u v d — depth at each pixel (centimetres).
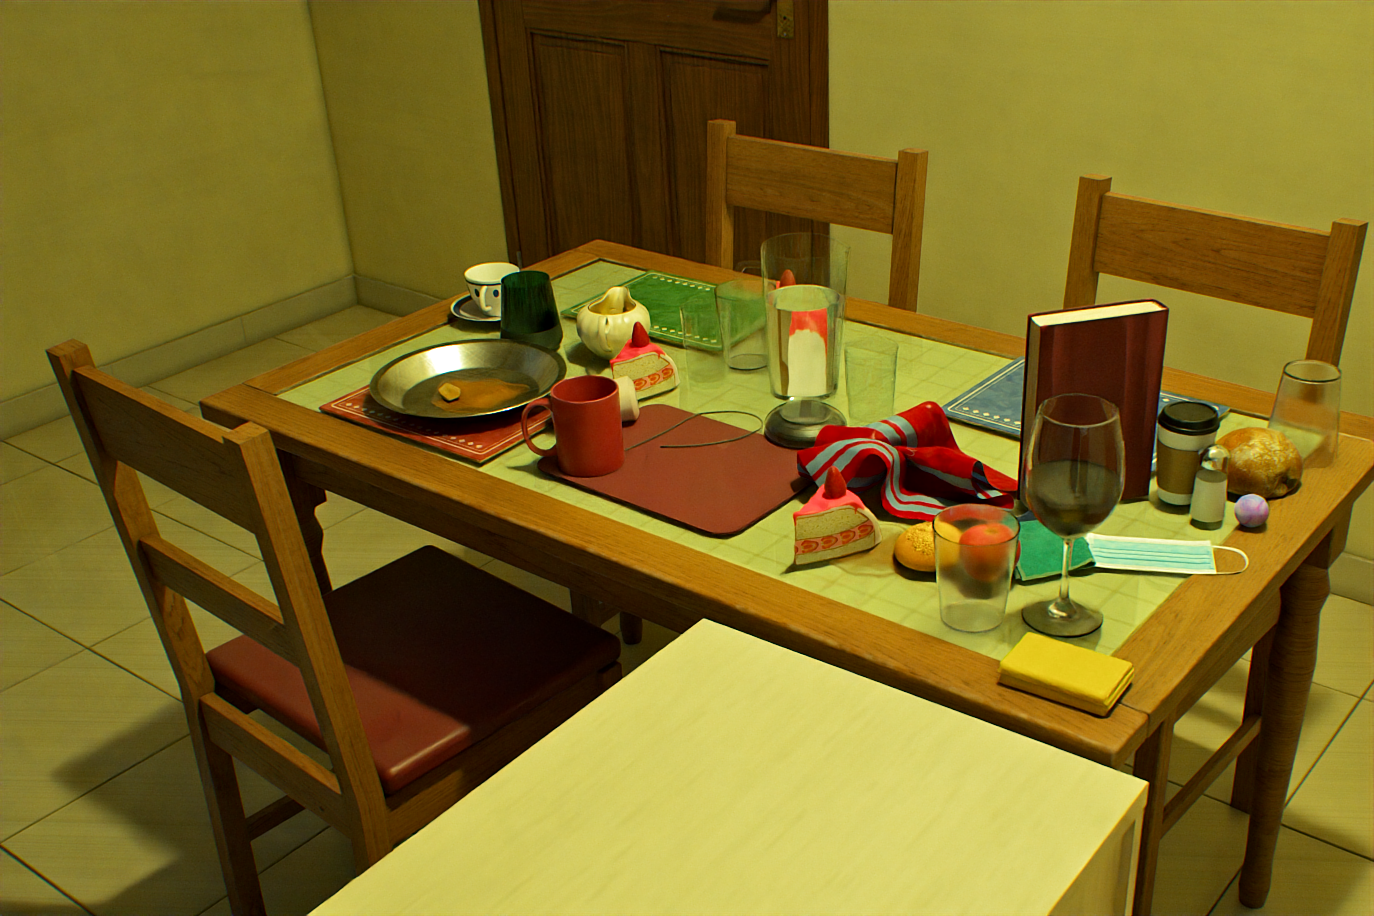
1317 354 204.1
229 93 400.6
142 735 267.6
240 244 415.8
